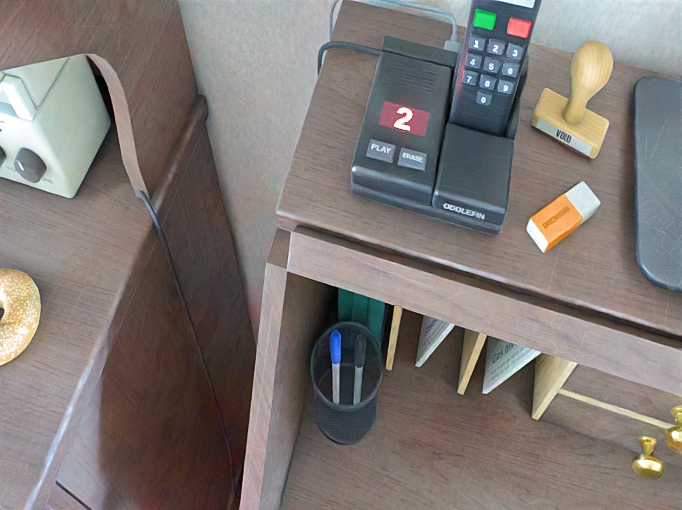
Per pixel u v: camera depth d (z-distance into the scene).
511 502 0.635
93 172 0.688
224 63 0.741
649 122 0.480
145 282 0.692
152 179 0.664
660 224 0.435
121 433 0.699
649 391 0.560
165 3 0.623
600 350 0.418
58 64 0.595
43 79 0.577
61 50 0.472
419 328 0.729
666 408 0.572
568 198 0.453
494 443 0.664
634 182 0.475
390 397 0.689
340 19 0.566
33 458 0.538
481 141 0.453
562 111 0.486
